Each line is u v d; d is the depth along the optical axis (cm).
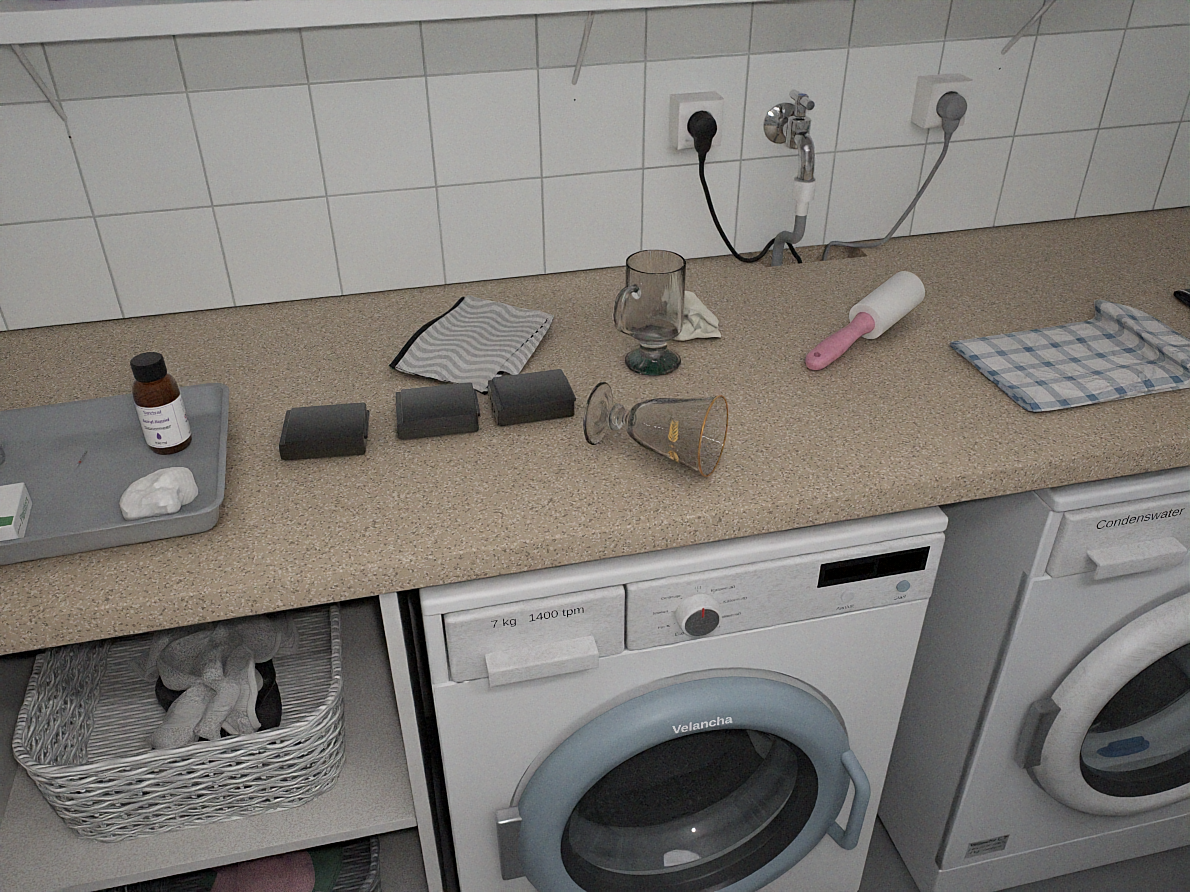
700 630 111.5
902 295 132.9
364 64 130.1
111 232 134.4
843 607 117.9
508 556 100.4
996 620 132.7
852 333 129.7
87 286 137.5
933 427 116.4
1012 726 140.2
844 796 132.4
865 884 168.8
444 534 101.1
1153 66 156.2
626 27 135.0
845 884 153.2
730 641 117.3
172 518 98.1
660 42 137.1
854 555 113.6
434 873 129.1
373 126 134.6
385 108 133.7
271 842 120.1
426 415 114.5
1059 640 131.7
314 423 113.1
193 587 94.9
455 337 131.0
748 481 108.0
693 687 117.5
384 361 130.5
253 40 125.6
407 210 141.9
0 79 121.7
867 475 108.7
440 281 148.8
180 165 131.7
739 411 119.7
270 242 139.9
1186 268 151.9
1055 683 138.3
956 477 108.7
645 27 135.6
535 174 143.2
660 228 152.3
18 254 133.2
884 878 169.6
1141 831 165.8
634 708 116.6
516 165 141.9
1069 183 164.5
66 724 127.0
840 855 148.4
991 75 150.9
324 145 134.5
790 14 139.0
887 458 111.4
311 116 132.1
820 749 124.8
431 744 193.7
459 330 132.6
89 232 133.7
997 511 129.1
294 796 122.2
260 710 134.5
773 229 156.7
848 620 120.0
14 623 91.5
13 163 127.0
